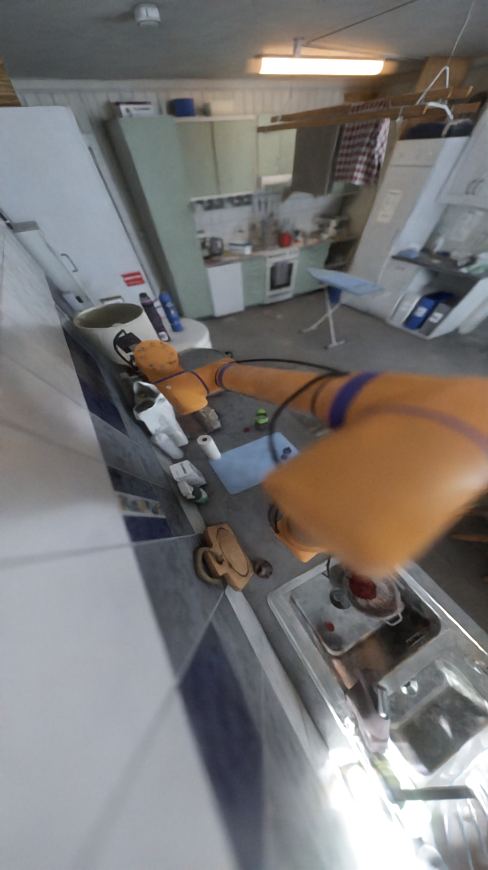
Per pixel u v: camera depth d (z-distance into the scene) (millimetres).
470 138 2065
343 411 279
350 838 377
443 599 725
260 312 3841
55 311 823
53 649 158
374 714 516
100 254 1496
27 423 286
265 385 424
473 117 2154
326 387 319
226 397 1351
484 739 555
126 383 1337
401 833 486
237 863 182
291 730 430
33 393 342
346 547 135
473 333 3172
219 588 563
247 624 588
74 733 141
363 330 3344
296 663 651
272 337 3331
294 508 173
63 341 672
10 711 122
